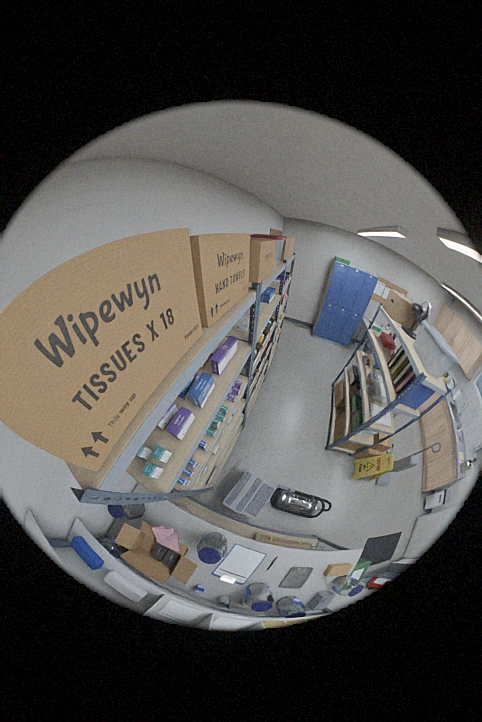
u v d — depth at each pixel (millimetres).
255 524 1155
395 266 1667
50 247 141
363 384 1405
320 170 266
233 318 513
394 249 1338
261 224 1392
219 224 800
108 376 190
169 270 239
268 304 1305
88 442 160
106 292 148
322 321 3008
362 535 731
